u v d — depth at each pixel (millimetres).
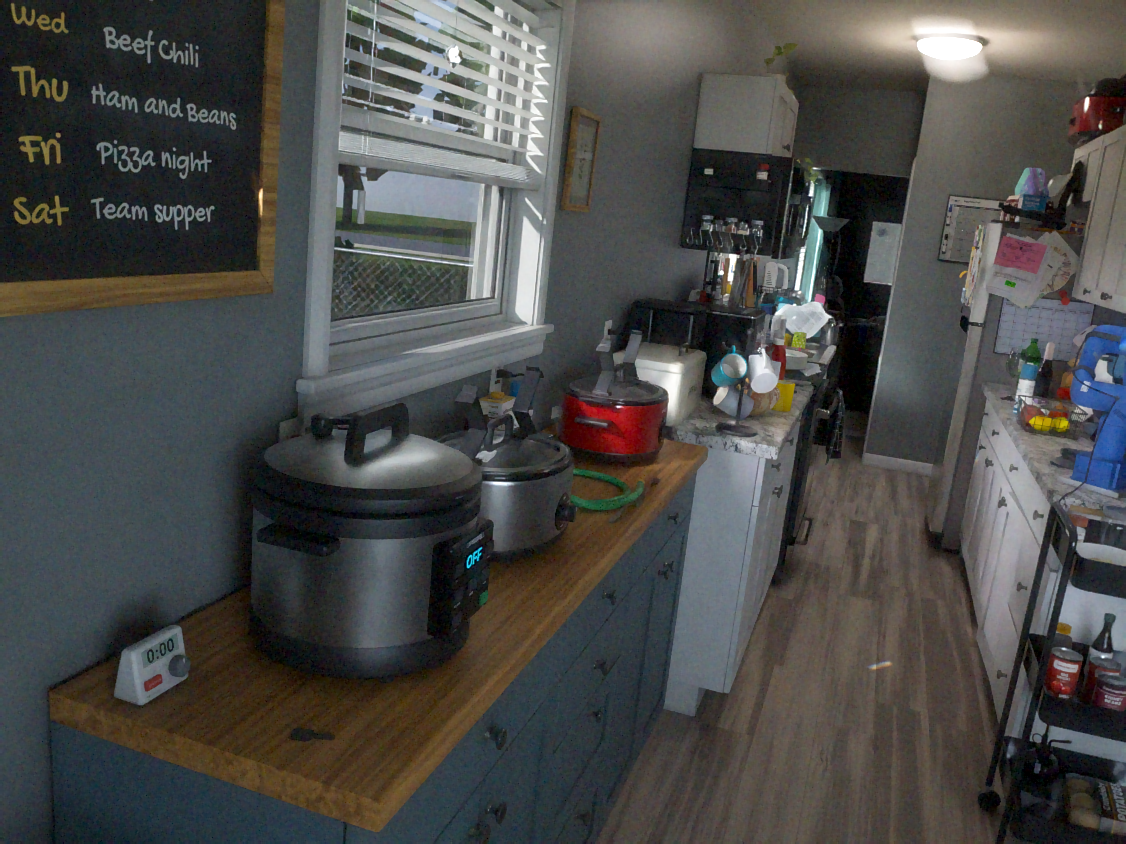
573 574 1655
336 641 1181
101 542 1177
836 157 7206
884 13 4671
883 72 6315
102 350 1127
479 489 1276
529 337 2411
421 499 1167
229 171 1269
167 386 1244
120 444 1181
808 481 4534
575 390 2403
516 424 2251
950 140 6118
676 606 2783
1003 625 3161
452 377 2062
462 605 1249
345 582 1164
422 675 1252
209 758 1048
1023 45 5007
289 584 1181
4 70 925
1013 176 6037
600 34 2638
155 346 1211
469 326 2310
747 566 2884
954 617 4064
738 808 2569
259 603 1230
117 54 1055
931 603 4198
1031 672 2460
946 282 6281
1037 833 2313
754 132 3890
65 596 1135
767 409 3177
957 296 6275
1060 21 4406
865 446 6648
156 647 1123
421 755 1075
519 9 2159
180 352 1257
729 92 3893
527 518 1639
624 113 2980
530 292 2491
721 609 2934
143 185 1127
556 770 1756
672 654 3013
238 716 1109
